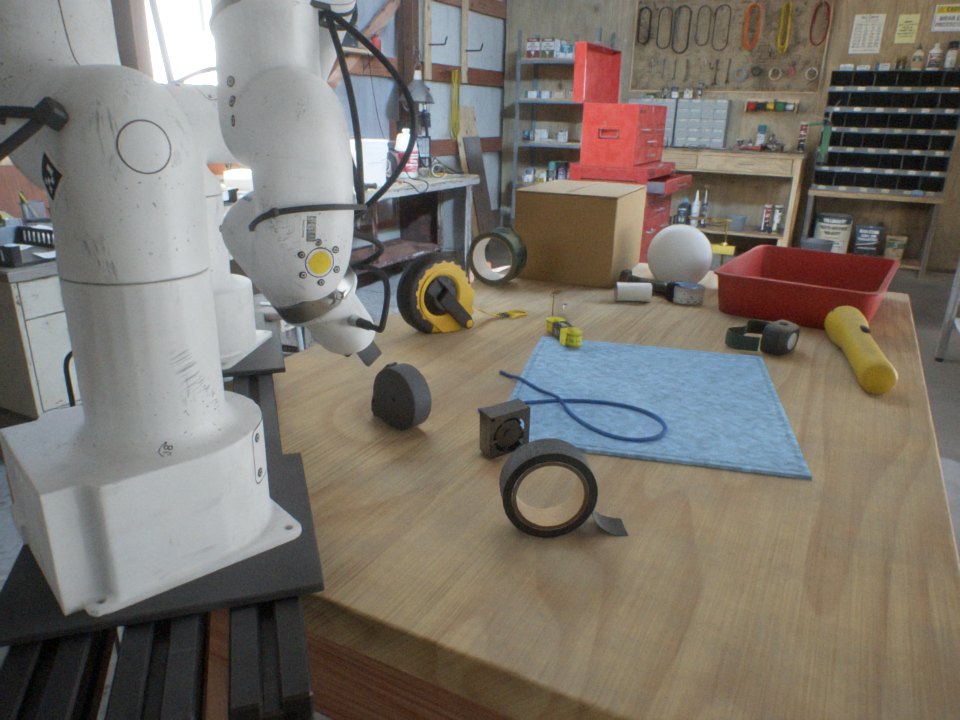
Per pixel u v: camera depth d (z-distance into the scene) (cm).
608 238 131.0
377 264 450.5
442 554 53.0
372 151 403.1
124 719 33.2
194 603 40.1
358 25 505.7
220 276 77.4
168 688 35.1
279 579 42.3
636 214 145.2
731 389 85.2
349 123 515.9
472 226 662.0
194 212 39.6
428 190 443.5
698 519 58.4
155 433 41.0
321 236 54.2
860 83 571.6
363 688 50.7
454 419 76.1
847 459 69.4
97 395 40.2
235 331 77.8
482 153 702.1
